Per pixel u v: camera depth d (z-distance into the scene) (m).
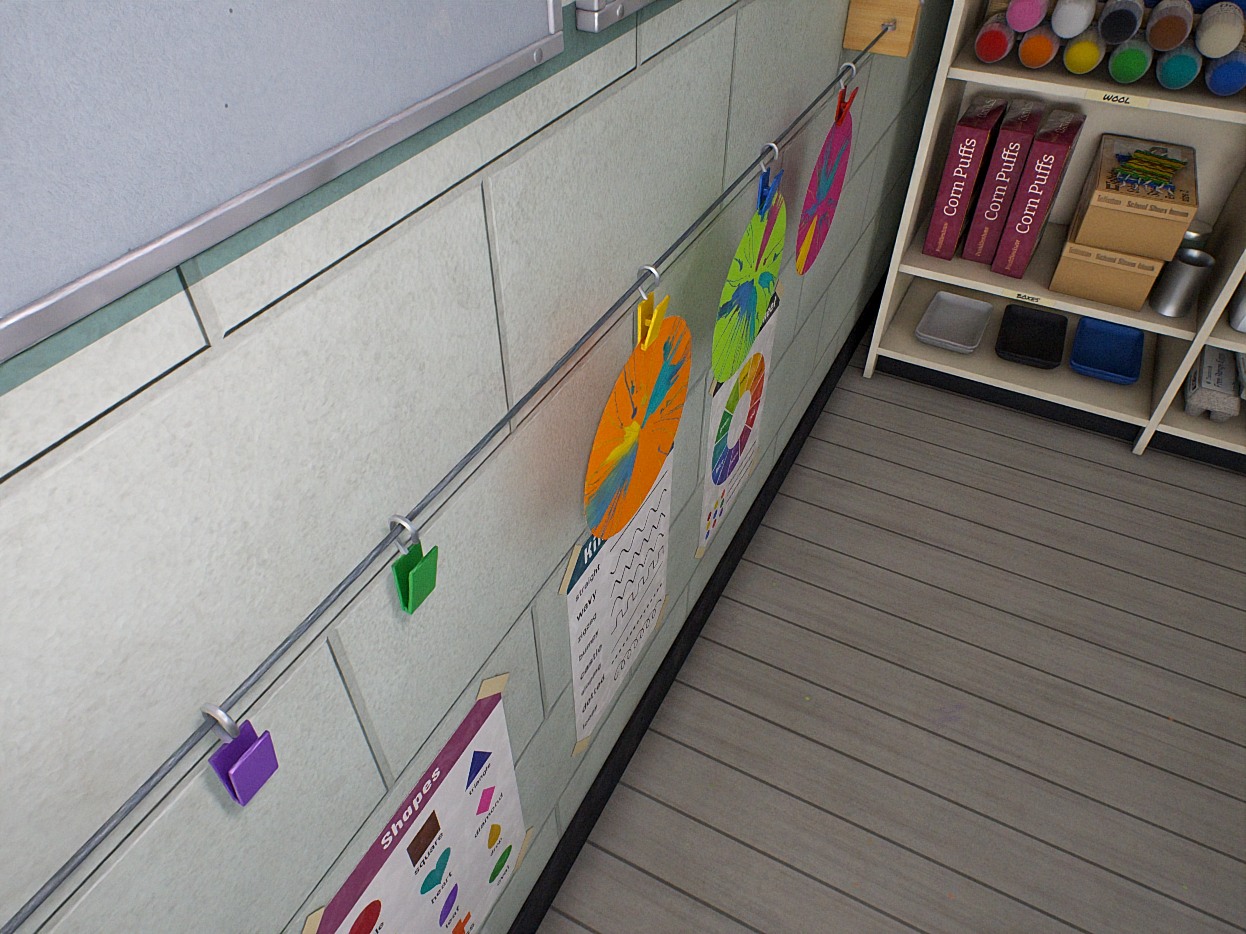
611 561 0.925
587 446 0.761
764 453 1.510
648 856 1.186
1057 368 1.889
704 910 1.134
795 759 1.295
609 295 0.700
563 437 0.708
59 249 0.274
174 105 0.294
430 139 0.439
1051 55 1.491
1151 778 1.274
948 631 1.471
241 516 0.404
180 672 0.400
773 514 1.677
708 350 1.002
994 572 1.570
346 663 0.524
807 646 1.447
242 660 0.437
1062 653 1.439
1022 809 1.238
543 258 0.583
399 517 0.417
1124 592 1.536
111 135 0.278
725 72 0.772
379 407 0.472
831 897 1.147
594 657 0.981
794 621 1.486
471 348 0.538
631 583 1.020
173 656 0.393
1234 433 1.727
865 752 1.304
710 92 0.756
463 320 0.519
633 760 1.292
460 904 0.842
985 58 1.531
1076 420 1.873
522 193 0.533
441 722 0.672
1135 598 1.526
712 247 0.896
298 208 0.375
